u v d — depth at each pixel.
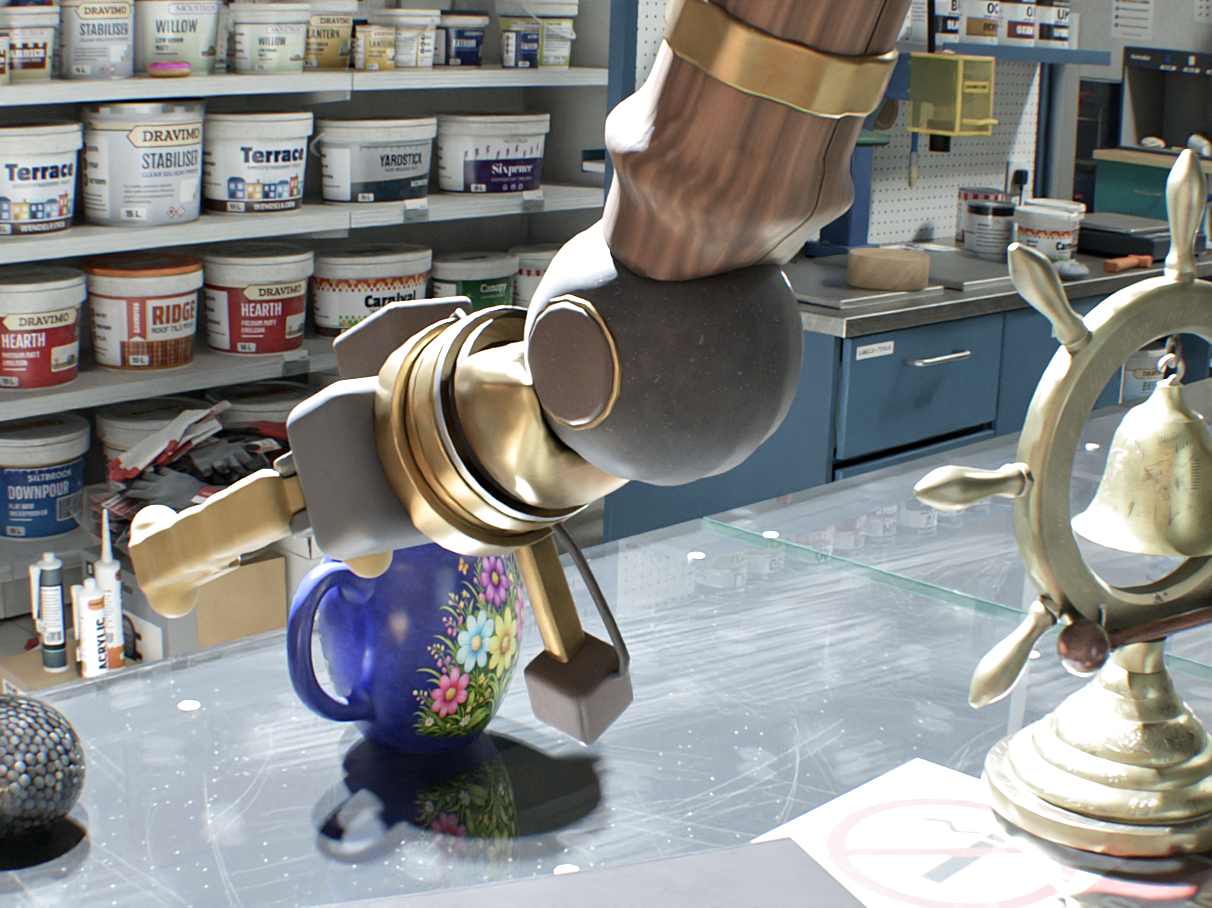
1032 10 4.064
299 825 0.777
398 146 4.545
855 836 0.785
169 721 0.882
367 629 0.804
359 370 0.539
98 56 3.944
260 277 4.307
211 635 3.364
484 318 0.510
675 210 0.414
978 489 0.714
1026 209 3.790
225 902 0.704
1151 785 0.759
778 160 0.408
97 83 3.821
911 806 0.817
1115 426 1.613
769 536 1.233
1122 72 7.178
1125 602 0.768
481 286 4.859
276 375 4.342
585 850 0.767
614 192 0.436
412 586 0.799
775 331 0.441
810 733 0.902
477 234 5.311
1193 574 0.791
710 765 0.860
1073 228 3.754
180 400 4.393
